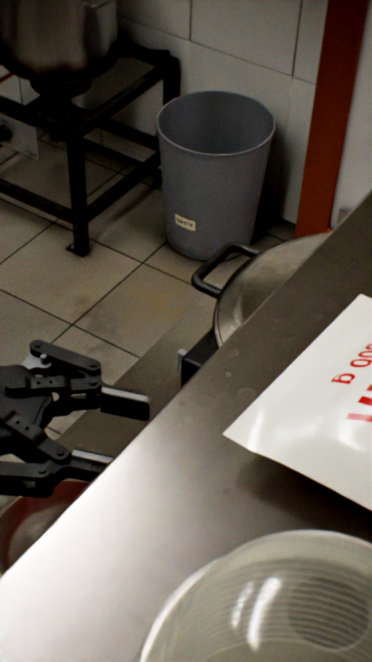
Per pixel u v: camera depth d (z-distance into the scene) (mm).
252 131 2678
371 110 2307
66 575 384
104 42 2519
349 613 344
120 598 377
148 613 373
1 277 2673
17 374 761
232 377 458
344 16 2190
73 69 2511
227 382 456
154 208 2901
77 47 2474
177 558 390
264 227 2851
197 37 2658
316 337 478
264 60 2583
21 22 2430
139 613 373
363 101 2305
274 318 487
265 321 485
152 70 2668
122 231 2823
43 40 2448
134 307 2603
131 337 2524
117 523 401
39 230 2817
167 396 1298
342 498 412
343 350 449
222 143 2750
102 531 398
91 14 2437
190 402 447
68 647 363
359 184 2452
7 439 719
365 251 524
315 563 390
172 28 2687
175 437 432
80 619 371
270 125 2590
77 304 2606
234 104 2664
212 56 2669
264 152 2526
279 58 2554
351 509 408
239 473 419
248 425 416
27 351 2481
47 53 2471
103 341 2512
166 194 2648
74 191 2587
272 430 414
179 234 2699
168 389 1307
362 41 2215
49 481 698
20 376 748
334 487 394
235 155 2460
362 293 501
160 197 2939
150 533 398
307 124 2629
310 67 2519
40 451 710
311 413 407
